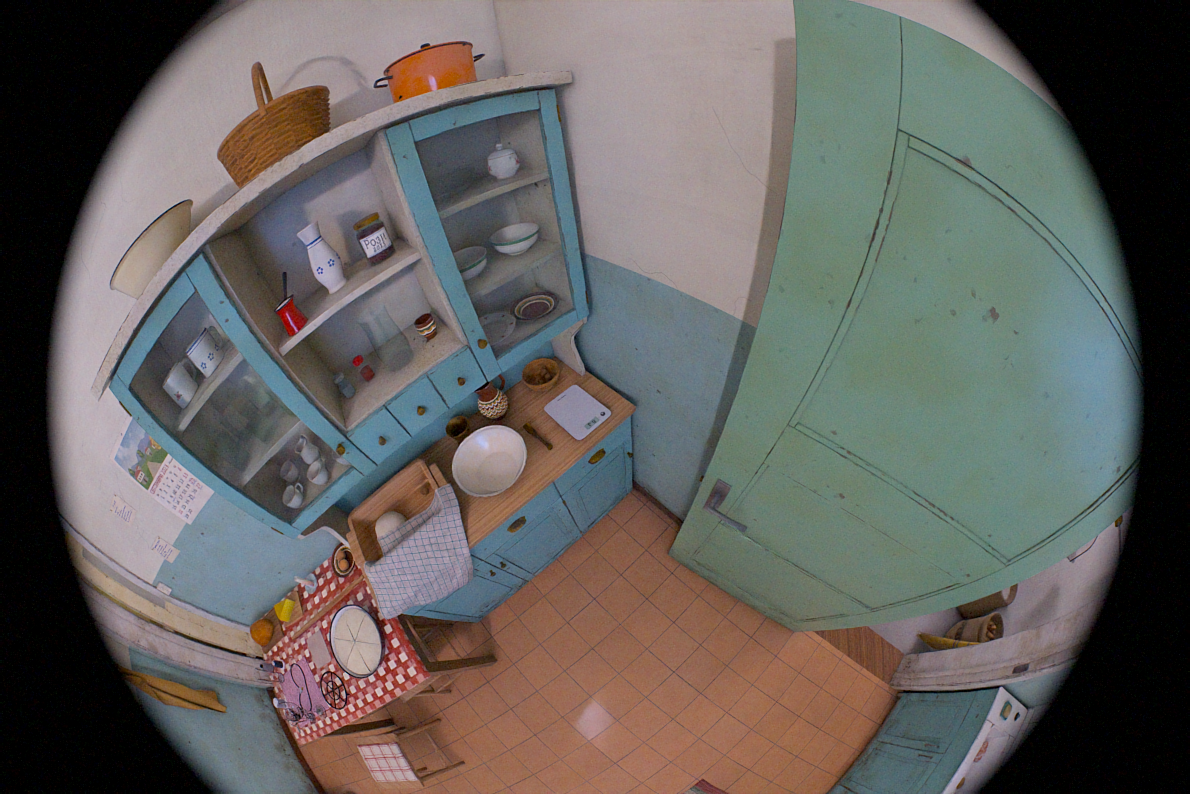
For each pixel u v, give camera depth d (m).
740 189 0.458
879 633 1.014
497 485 1.054
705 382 0.878
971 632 0.536
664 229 0.654
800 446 0.501
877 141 0.152
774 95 0.286
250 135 0.170
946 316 0.203
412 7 0.266
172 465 0.341
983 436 0.209
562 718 1.078
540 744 0.969
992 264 0.122
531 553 1.339
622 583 1.555
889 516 0.415
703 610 1.396
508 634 1.405
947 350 0.220
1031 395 0.122
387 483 0.974
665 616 1.408
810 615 0.948
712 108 0.376
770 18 0.176
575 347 1.262
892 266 0.231
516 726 1.042
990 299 0.142
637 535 1.723
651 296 0.834
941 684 0.400
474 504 1.016
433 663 0.840
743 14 0.194
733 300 0.637
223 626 0.738
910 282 0.223
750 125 0.355
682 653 1.262
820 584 0.737
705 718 0.995
